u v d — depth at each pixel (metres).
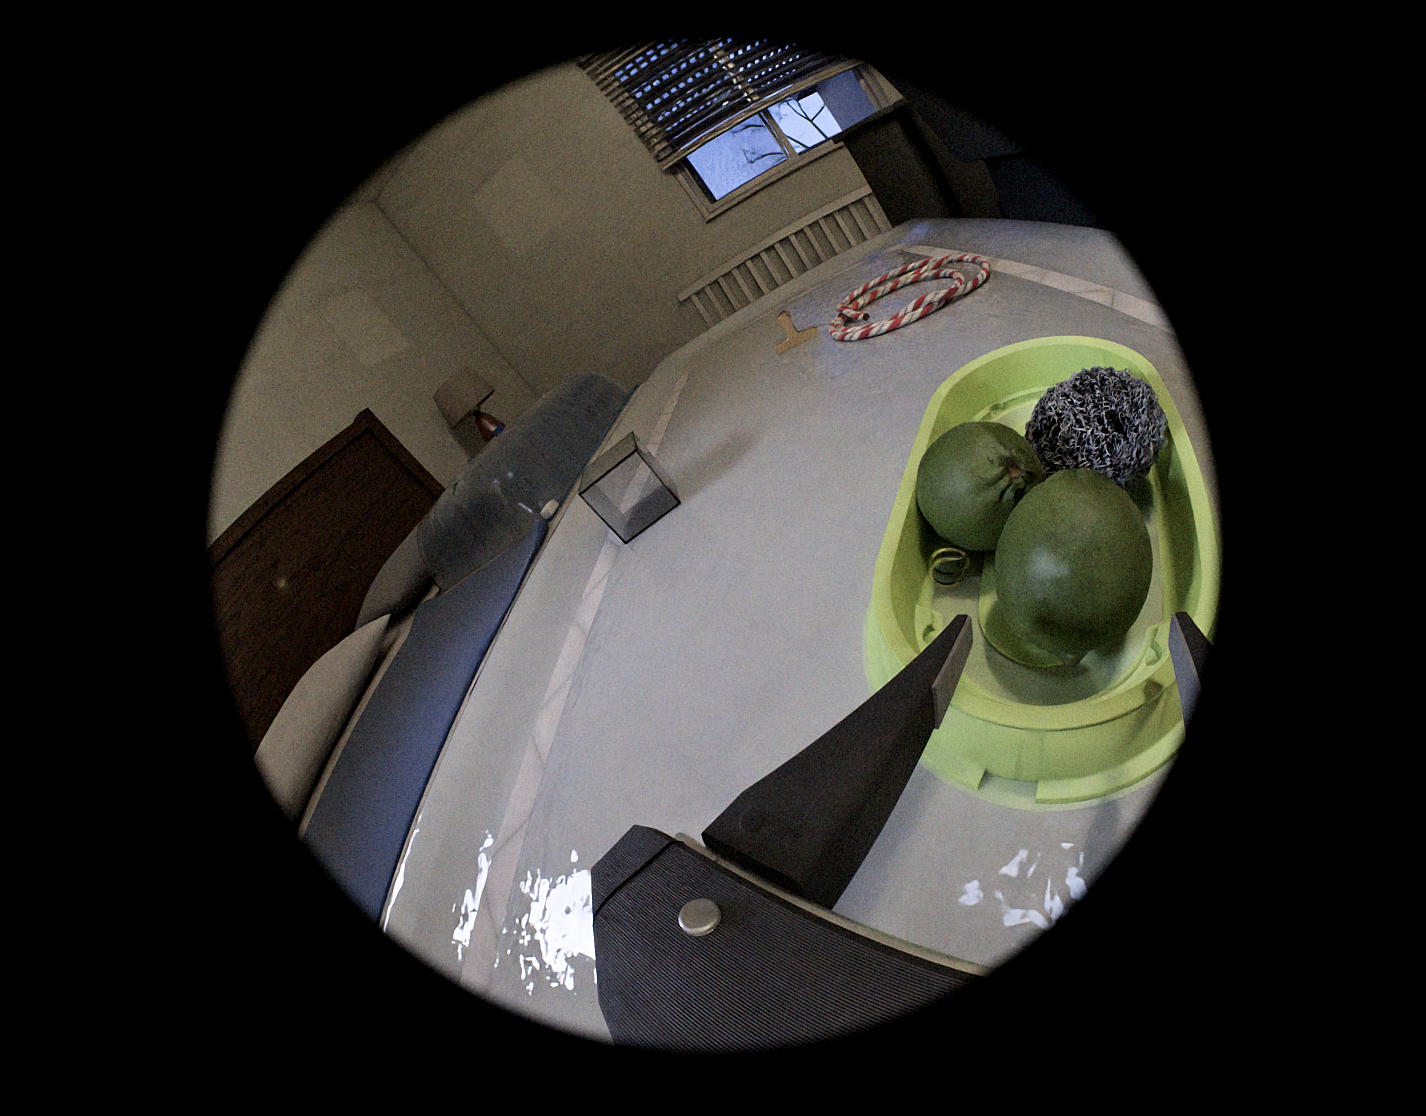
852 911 0.122
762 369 0.635
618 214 1.898
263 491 1.025
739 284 2.086
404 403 1.703
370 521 1.344
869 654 0.196
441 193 1.751
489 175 1.714
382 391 1.603
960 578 0.191
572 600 0.442
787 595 0.265
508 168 1.697
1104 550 0.103
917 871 0.121
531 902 0.194
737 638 0.264
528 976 0.155
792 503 0.333
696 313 2.250
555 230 1.952
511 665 0.422
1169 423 0.129
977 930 0.094
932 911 0.107
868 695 0.186
